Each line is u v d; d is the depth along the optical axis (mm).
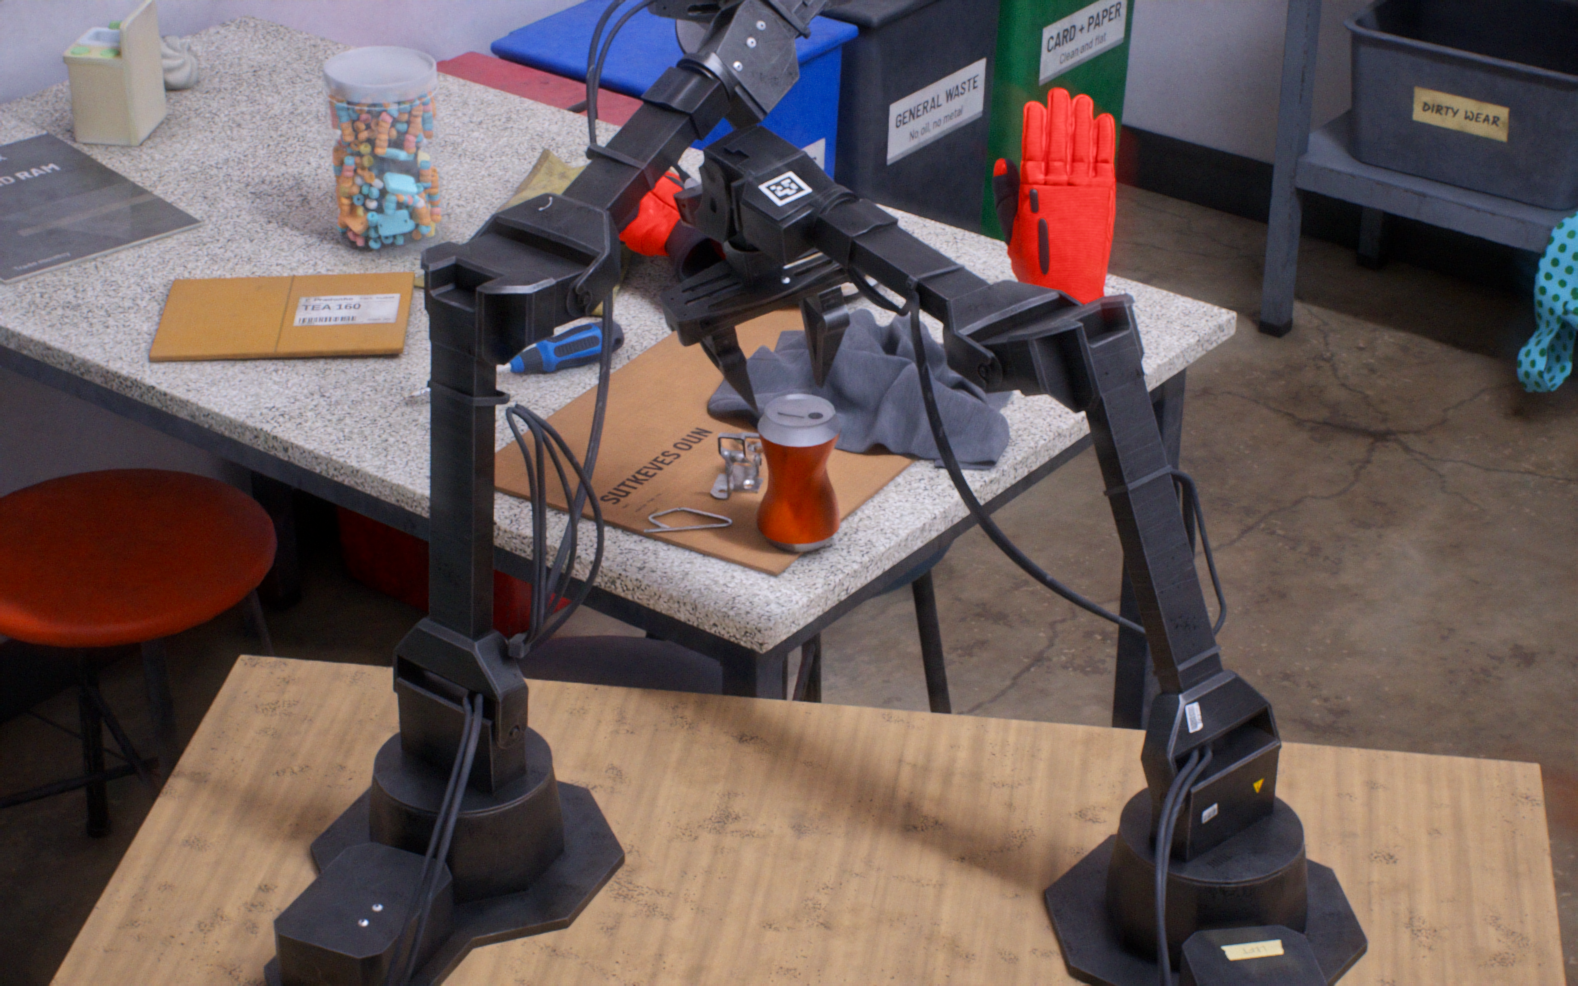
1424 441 4153
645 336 2734
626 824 2204
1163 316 2777
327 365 2679
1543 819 2217
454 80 3278
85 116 3103
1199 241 4727
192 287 2800
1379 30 4283
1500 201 4167
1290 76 4248
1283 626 3728
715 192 2204
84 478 3079
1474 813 2223
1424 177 4232
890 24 3909
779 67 2112
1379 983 2049
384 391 2636
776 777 2258
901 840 2189
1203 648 2025
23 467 3431
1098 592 3796
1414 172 4236
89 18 3312
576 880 2129
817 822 2208
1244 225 4781
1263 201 4772
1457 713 3560
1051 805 2229
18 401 3396
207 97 3231
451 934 2072
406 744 2133
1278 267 4382
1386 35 4158
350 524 3757
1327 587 3810
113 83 3080
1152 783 2017
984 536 3917
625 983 2043
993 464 2516
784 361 2644
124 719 3530
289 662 2393
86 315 2764
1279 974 1969
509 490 2473
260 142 3123
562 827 2149
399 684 2112
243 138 3132
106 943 2078
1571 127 4066
